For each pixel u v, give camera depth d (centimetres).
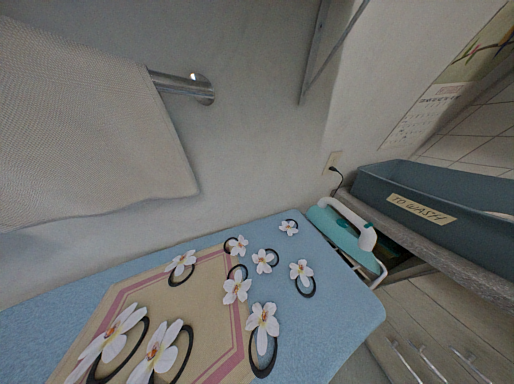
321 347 26.3
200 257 37.5
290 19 23.5
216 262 36.6
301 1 23.1
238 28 21.5
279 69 26.5
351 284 34.6
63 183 17.7
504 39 48.4
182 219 40.2
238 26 21.4
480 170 66.7
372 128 50.5
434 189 60.5
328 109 36.9
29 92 14.4
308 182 56.1
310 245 42.6
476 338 43.7
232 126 29.2
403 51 36.3
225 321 27.7
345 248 42.1
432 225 42.9
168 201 34.5
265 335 25.7
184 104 23.8
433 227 42.9
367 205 57.4
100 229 32.6
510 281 37.8
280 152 39.4
